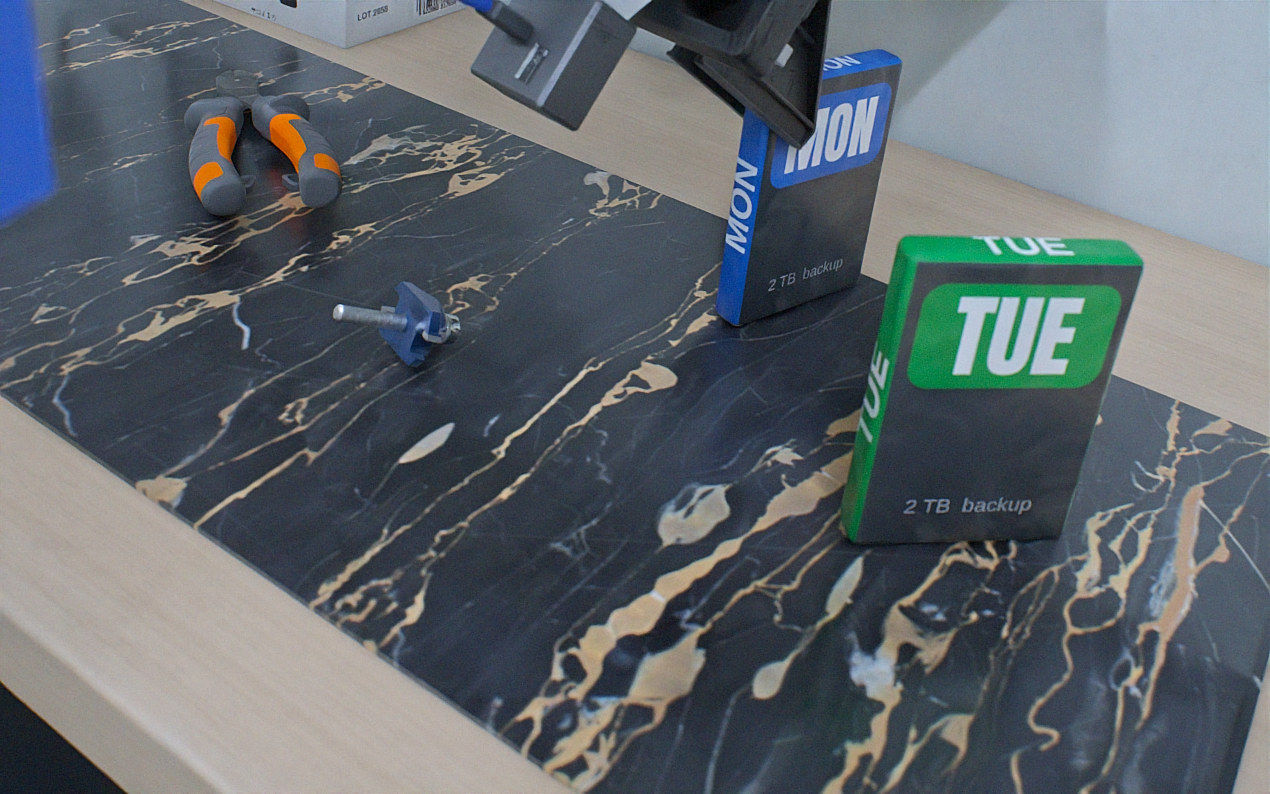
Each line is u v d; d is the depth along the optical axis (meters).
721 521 0.447
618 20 0.424
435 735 0.357
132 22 0.808
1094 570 0.447
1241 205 0.689
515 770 0.350
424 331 0.498
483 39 0.863
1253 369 0.588
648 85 0.821
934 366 0.413
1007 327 0.411
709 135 0.760
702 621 0.404
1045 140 0.738
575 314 0.558
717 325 0.563
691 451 0.481
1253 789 0.374
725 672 0.386
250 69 0.762
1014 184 0.746
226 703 0.359
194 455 0.446
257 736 0.350
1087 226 0.706
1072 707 0.390
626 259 0.607
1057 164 0.739
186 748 0.344
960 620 0.417
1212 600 0.440
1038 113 0.736
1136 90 0.701
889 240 0.663
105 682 0.360
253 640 0.380
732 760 0.358
